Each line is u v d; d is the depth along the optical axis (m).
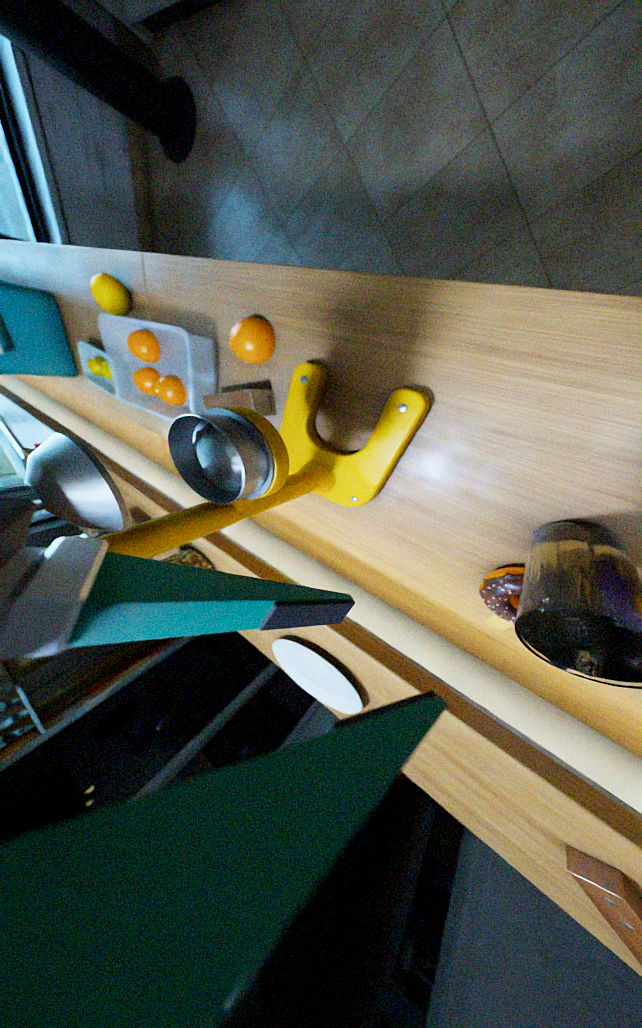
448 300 0.263
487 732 0.301
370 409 0.356
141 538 0.230
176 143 1.214
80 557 0.071
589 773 0.335
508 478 0.302
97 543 0.079
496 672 0.428
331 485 0.415
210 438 0.232
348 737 0.051
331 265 1.108
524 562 0.332
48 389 1.041
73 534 2.374
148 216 1.492
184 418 0.232
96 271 0.552
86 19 1.051
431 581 0.424
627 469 0.245
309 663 0.438
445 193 0.842
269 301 0.369
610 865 0.270
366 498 0.396
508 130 0.727
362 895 2.429
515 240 0.804
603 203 0.695
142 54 1.157
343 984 1.972
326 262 1.113
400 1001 3.067
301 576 0.523
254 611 0.084
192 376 0.529
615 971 1.563
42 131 1.129
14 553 0.066
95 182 1.302
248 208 1.192
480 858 1.826
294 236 1.138
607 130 0.649
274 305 0.367
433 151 0.818
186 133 1.178
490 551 0.350
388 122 0.843
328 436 0.412
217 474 0.246
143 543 0.229
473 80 0.723
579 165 0.690
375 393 0.343
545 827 0.301
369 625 0.458
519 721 0.372
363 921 2.222
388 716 0.059
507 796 0.314
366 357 0.330
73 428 0.888
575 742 0.363
